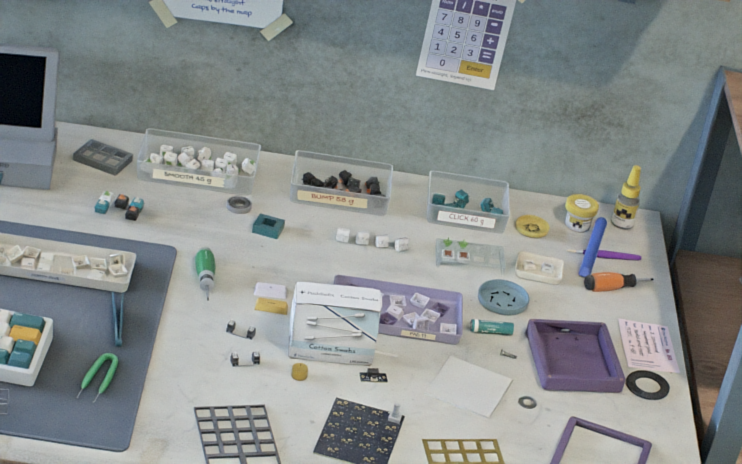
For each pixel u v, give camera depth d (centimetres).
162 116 218.7
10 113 205.6
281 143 220.6
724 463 191.3
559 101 216.2
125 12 210.4
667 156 220.3
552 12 209.2
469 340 194.5
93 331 184.1
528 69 213.7
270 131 219.6
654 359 197.0
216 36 212.1
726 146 219.2
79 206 203.7
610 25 210.0
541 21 209.9
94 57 214.1
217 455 171.1
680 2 207.9
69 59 214.3
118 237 199.8
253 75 215.1
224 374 182.4
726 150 219.5
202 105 217.7
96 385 176.9
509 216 217.4
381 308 196.5
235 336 188.1
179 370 181.6
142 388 177.7
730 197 223.5
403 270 203.7
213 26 211.3
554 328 197.2
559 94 215.6
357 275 201.4
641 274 211.4
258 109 217.8
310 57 213.5
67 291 189.2
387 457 175.1
